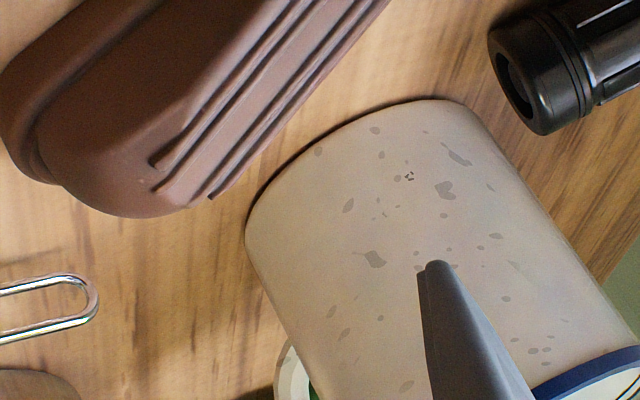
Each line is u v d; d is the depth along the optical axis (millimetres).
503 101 315
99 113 193
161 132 189
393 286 258
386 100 281
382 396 255
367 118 278
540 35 261
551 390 238
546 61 259
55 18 197
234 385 404
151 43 192
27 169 210
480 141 285
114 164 191
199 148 194
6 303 274
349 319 263
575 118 270
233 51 187
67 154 194
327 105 269
